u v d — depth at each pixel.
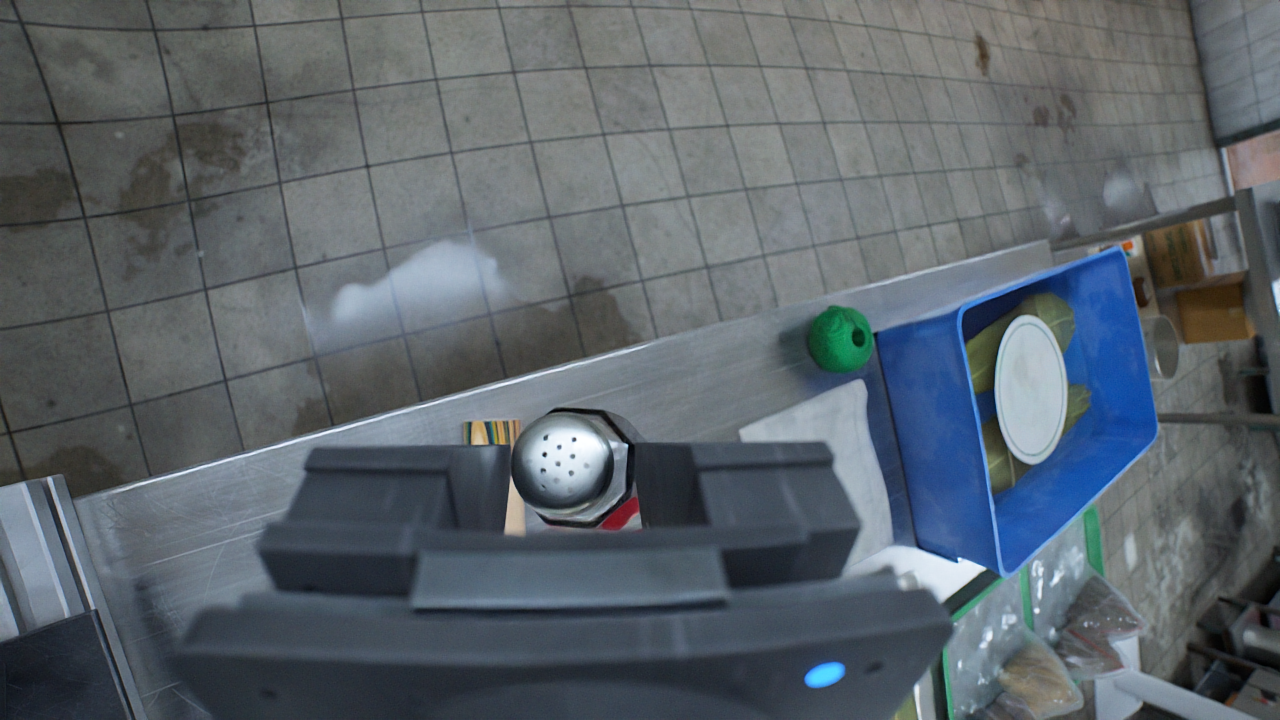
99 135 0.984
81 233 0.964
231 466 0.403
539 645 0.062
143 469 0.986
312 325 1.146
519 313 1.335
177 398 1.022
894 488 0.681
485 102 1.329
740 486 0.092
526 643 0.062
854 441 0.650
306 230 1.149
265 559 0.071
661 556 0.075
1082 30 2.721
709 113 1.591
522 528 0.458
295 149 1.144
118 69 1.003
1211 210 1.512
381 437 0.454
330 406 1.152
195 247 1.051
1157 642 2.620
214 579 0.390
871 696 0.076
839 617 0.067
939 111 2.052
